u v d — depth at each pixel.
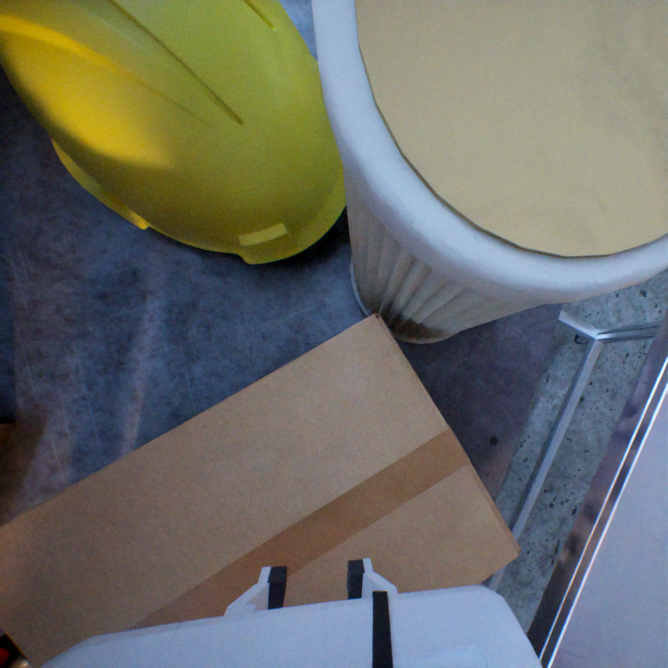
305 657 0.138
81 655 0.134
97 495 0.219
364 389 0.243
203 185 0.241
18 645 0.217
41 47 0.199
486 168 0.100
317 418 0.238
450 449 0.252
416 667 0.140
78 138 0.224
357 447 0.243
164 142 0.218
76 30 0.189
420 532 0.251
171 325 0.354
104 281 0.343
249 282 0.363
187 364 0.358
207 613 0.232
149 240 0.347
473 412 0.409
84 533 0.219
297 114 0.245
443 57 0.097
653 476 0.412
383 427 0.245
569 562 0.437
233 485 0.231
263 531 0.235
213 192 0.247
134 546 0.224
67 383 0.342
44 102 0.216
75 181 0.336
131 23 0.193
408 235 0.106
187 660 0.134
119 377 0.349
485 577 0.261
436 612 0.167
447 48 0.097
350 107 0.095
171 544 0.227
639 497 0.411
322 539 0.241
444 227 0.101
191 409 0.360
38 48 0.200
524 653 0.148
